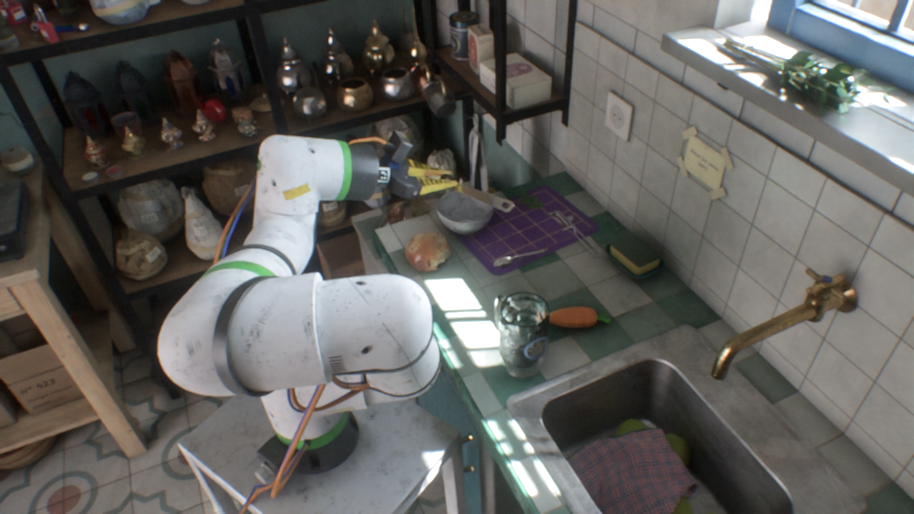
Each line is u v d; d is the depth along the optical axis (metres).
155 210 2.025
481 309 1.347
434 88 1.740
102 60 1.909
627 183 1.460
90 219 2.180
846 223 0.957
